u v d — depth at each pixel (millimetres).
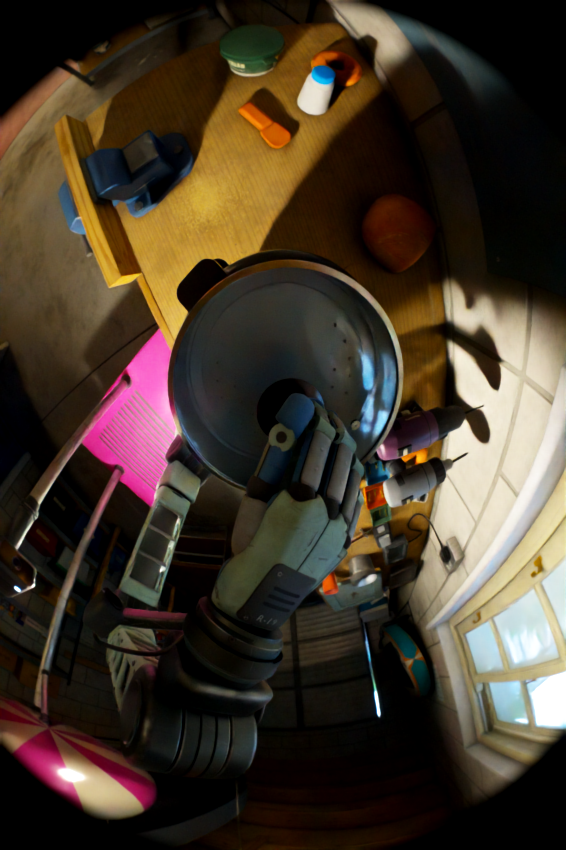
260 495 126
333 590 1014
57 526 1668
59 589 1318
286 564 112
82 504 1925
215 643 93
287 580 112
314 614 3533
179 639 107
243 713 90
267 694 95
